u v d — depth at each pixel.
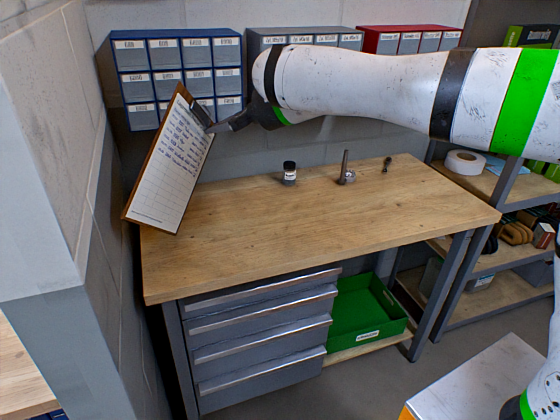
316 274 1.012
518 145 0.400
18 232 0.389
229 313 1.009
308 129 1.312
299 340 1.231
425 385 1.579
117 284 0.695
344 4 1.110
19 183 0.361
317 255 0.959
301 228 1.060
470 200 1.216
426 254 2.031
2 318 0.763
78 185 0.517
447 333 1.814
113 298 0.630
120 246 0.831
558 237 0.616
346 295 1.781
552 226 1.683
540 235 1.632
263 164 1.328
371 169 1.396
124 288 0.768
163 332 1.642
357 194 1.233
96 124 0.784
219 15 1.009
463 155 1.572
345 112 0.530
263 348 1.183
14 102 0.327
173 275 0.883
